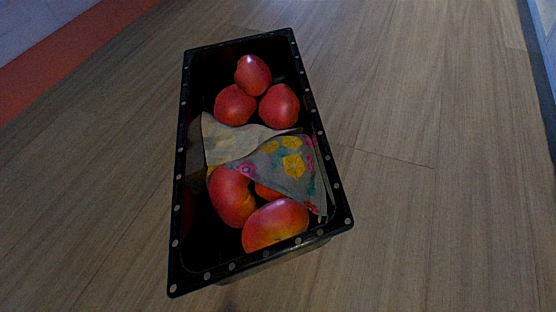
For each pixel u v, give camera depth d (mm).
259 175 573
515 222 590
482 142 725
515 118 778
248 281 512
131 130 733
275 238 503
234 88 753
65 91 817
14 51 905
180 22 1059
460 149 711
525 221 591
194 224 499
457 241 565
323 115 780
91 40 979
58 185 623
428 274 525
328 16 1098
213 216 585
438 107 803
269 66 842
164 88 836
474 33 1035
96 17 1073
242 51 788
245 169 572
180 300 488
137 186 630
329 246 557
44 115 755
